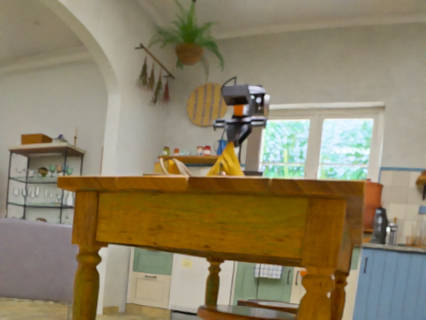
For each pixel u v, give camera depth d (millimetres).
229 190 887
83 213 1090
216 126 1155
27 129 5494
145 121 4245
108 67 3623
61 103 5230
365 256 3358
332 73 3861
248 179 866
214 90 4358
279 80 4080
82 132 5122
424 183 3553
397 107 3648
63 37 4676
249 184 866
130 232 1043
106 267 4002
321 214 842
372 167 3918
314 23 3859
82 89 5080
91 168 5100
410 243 3558
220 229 944
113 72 3656
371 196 3517
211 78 4377
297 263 1624
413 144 3619
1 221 2168
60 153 5021
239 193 905
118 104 3806
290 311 1545
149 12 3964
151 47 4126
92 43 3393
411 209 3666
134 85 3898
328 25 3821
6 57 5289
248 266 3782
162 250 1553
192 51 3722
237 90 1042
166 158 4438
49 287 2267
